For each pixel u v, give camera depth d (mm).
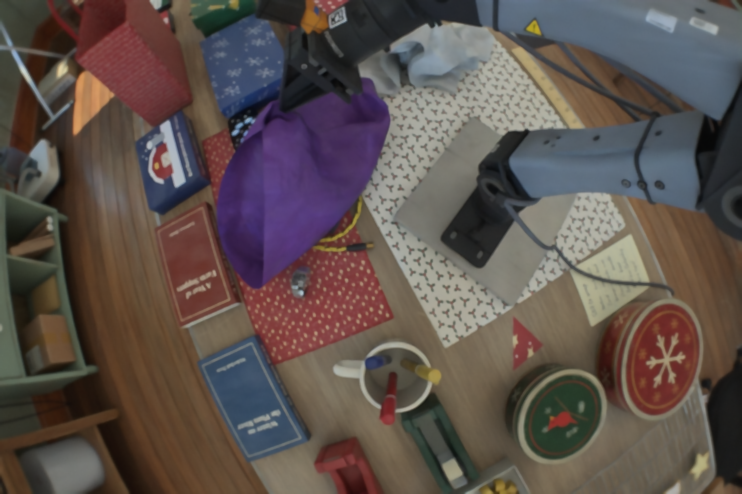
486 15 190
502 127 527
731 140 111
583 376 381
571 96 1390
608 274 473
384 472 412
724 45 88
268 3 228
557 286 471
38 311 1025
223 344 451
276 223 375
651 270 475
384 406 333
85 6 343
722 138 140
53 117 1375
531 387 387
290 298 467
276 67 490
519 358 448
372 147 472
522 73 553
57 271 1088
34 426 789
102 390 1080
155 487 990
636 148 196
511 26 184
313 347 452
